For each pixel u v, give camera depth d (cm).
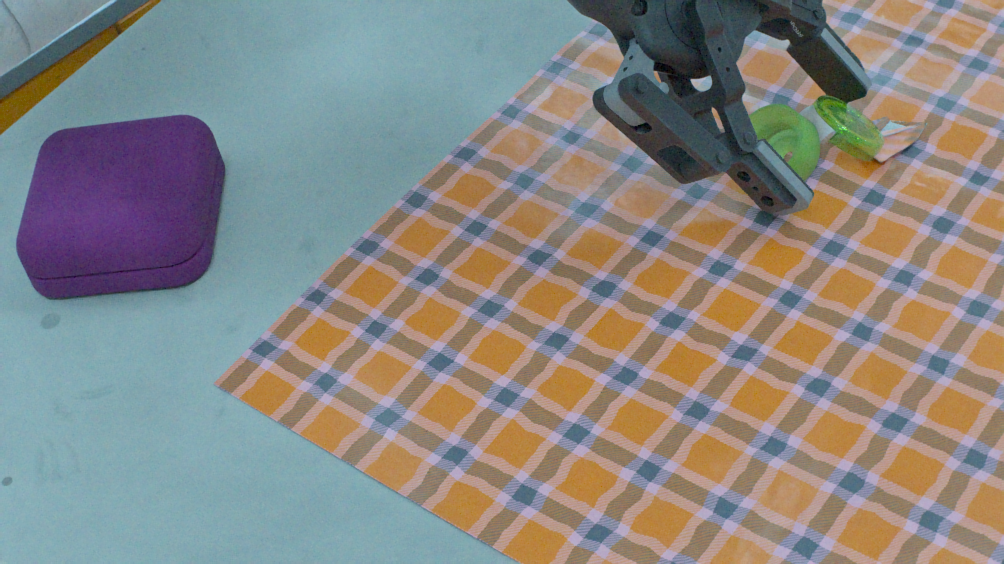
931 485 67.9
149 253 79.1
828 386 71.8
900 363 72.1
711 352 74.0
